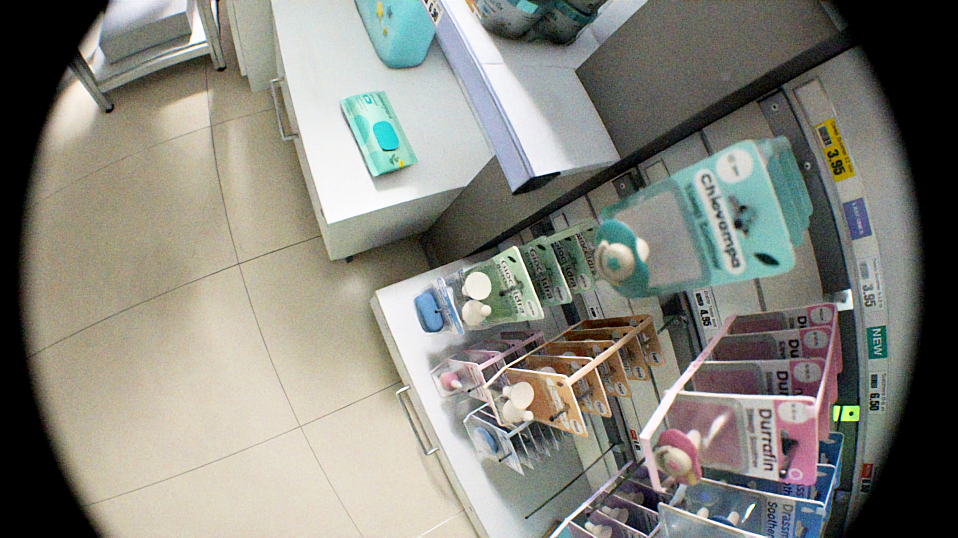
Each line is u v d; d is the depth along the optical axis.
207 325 0.739
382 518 0.825
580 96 0.339
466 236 0.753
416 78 0.686
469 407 0.729
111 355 0.590
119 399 0.578
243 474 0.698
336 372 0.867
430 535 0.867
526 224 0.647
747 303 0.339
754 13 0.162
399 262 1.003
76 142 0.580
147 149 0.711
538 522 0.739
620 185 0.422
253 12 0.602
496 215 0.617
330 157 0.575
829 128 0.191
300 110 0.564
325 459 0.803
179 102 0.770
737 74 0.202
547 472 0.777
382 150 0.578
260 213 0.852
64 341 0.514
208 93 0.818
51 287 0.510
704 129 0.319
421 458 0.913
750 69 0.190
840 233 0.215
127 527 0.483
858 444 0.210
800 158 0.212
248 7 0.578
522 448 0.531
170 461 0.612
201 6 0.569
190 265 0.742
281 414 0.781
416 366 0.698
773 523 0.171
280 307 0.836
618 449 0.602
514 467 0.542
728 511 0.215
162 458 0.603
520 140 0.285
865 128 0.159
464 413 0.721
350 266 0.939
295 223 0.892
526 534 0.719
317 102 0.581
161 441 0.614
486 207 0.637
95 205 0.614
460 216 0.744
